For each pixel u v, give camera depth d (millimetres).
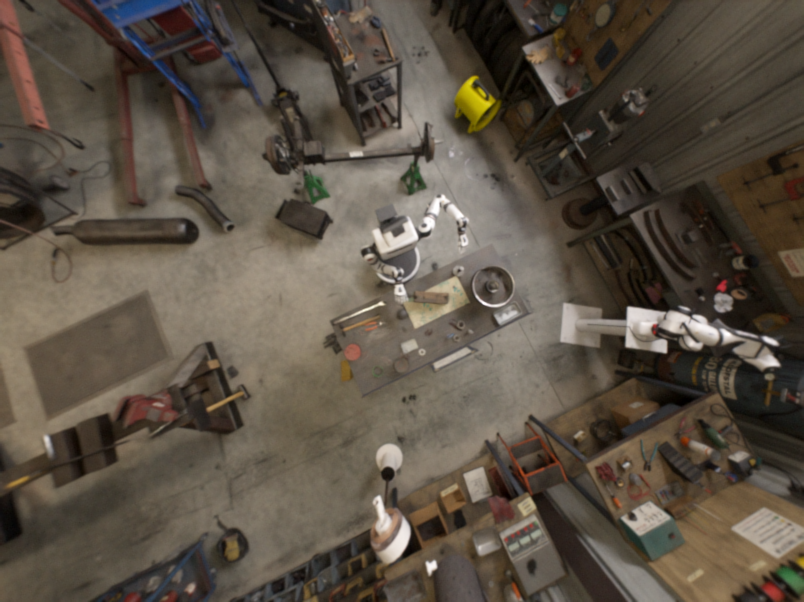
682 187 2292
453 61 3251
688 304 2040
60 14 3287
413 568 1767
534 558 1677
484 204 3028
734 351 1548
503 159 3098
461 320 1998
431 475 2671
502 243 2973
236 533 2556
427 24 3312
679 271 2061
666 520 1670
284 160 2329
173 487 2638
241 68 3215
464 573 1656
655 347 2076
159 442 2688
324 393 2760
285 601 2256
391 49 2292
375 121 2991
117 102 3147
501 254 2957
